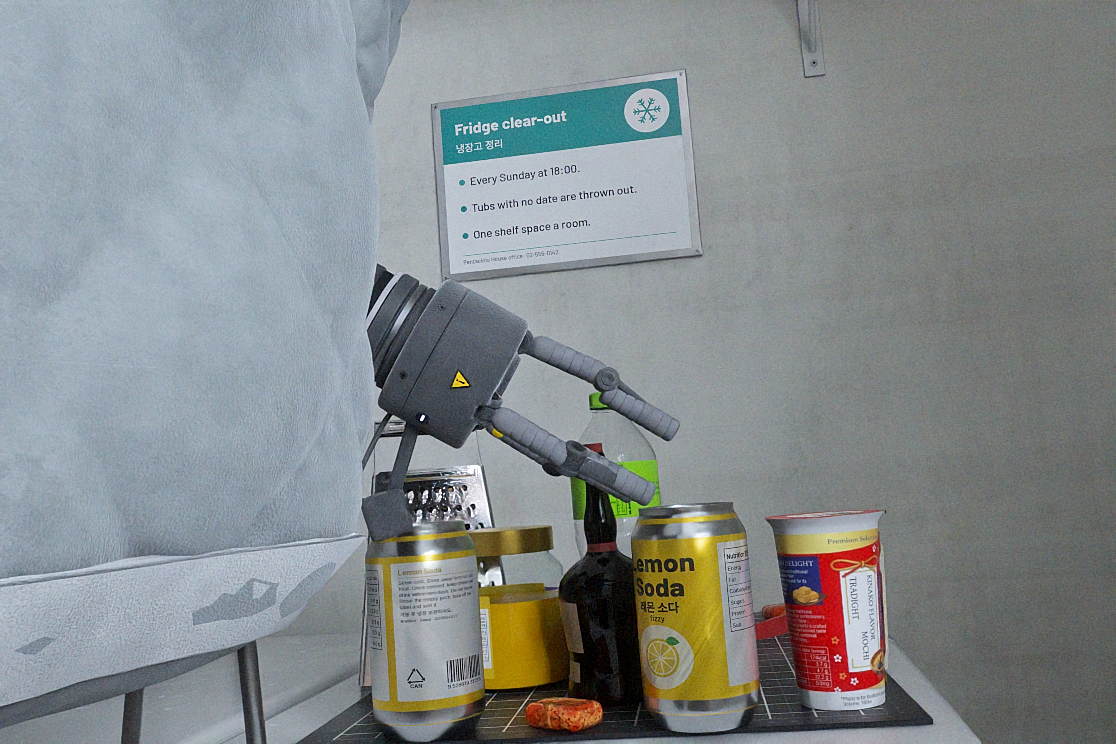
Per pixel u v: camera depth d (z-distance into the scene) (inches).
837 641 23.86
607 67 51.61
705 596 22.72
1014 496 46.50
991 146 48.10
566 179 51.17
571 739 23.36
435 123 52.63
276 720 28.10
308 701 30.47
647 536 23.33
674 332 49.80
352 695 30.90
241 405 9.55
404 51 53.55
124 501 8.76
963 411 47.21
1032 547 46.17
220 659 40.41
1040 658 45.68
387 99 53.46
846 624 23.85
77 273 8.32
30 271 7.88
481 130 52.16
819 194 49.24
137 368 8.60
